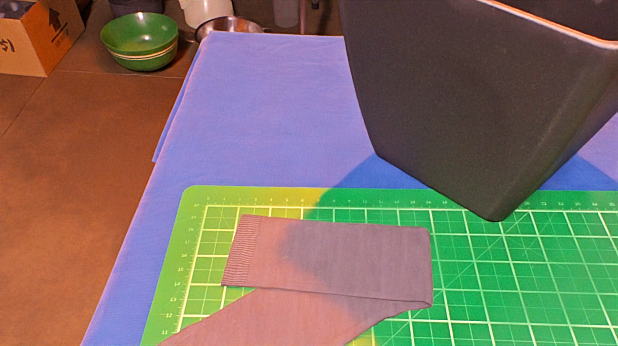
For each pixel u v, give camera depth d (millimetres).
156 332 337
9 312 1224
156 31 1936
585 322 341
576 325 340
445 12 295
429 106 352
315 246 378
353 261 368
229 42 576
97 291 1260
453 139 356
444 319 342
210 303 351
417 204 411
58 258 1326
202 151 457
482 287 359
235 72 538
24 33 1727
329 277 359
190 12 2034
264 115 491
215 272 368
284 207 409
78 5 2096
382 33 338
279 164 446
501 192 356
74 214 1424
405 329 337
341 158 451
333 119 487
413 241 379
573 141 311
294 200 414
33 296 1252
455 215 403
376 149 437
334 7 2187
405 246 377
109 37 1855
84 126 1672
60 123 1681
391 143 414
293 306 346
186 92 515
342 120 486
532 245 383
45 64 1828
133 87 1813
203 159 450
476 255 377
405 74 348
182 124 482
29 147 1604
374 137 425
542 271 368
